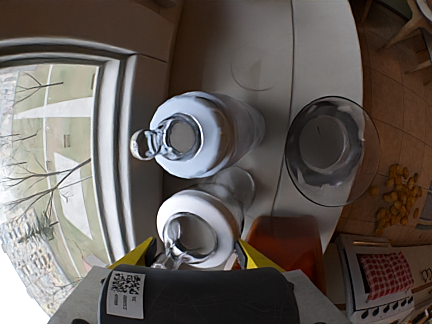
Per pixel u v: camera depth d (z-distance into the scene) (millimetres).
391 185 805
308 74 196
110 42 122
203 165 107
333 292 603
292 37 190
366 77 795
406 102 675
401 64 600
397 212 845
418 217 726
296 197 235
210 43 229
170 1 170
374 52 703
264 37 203
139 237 222
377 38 642
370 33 658
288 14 180
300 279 56
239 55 220
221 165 120
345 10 140
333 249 937
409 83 609
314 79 195
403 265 450
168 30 187
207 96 114
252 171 249
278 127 225
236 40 216
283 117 220
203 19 222
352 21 143
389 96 745
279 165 235
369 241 827
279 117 222
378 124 834
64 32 73
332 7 148
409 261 553
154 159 230
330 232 225
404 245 809
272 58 207
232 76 230
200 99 102
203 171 109
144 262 105
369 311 350
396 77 668
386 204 888
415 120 660
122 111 178
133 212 206
